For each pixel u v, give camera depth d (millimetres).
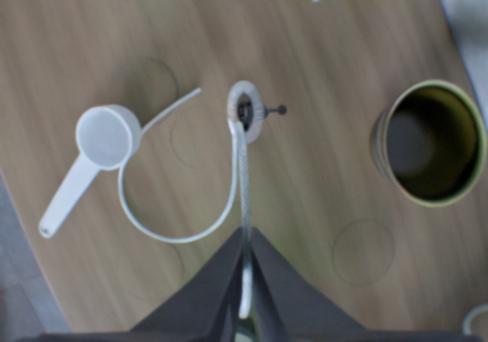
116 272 287
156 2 278
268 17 287
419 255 311
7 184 275
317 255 302
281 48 290
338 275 304
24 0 268
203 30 283
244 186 118
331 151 298
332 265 303
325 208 300
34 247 280
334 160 298
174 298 81
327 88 295
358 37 295
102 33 276
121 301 289
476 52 287
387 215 305
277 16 288
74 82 276
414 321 314
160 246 289
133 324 291
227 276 91
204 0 282
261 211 295
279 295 82
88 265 285
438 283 314
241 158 123
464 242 315
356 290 307
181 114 285
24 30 269
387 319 311
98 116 268
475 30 277
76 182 264
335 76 295
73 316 286
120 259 287
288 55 290
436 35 301
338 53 294
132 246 287
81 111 278
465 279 317
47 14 270
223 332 83
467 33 288
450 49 303
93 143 270
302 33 290
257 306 106
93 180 282
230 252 104
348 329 69
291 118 293
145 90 282
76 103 277
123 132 275
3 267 1139
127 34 278
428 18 300
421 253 311
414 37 299
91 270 285
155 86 282
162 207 288
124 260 287
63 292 284
